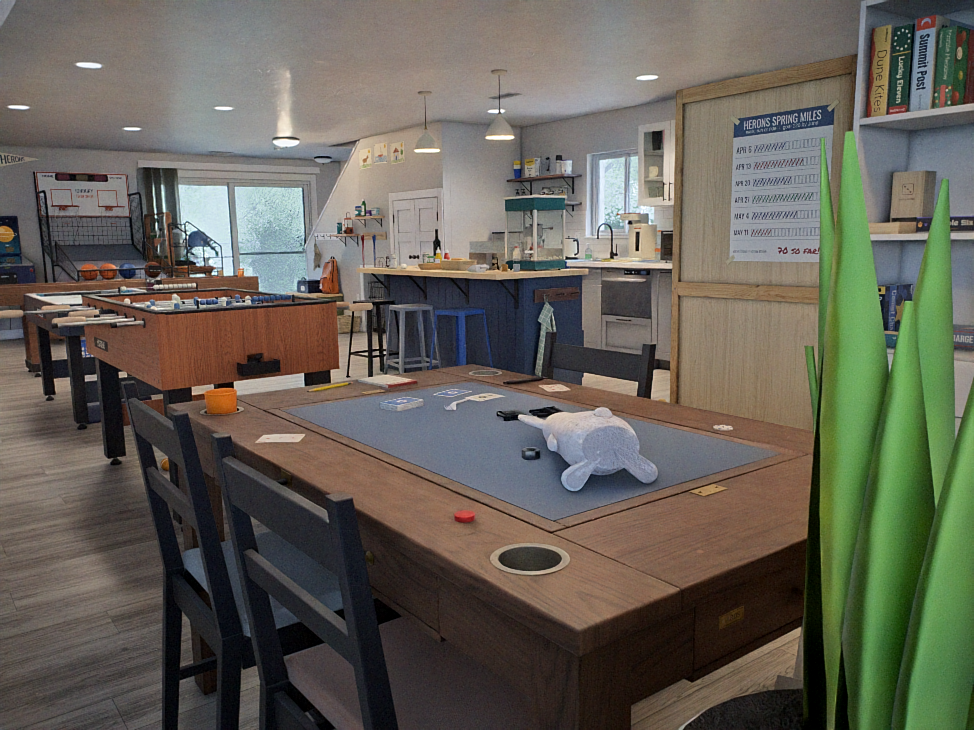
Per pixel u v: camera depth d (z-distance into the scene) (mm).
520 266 5819
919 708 262
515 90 6620
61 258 9794
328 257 10700
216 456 1235
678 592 917
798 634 2346
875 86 2528
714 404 3746
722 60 5630
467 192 8552
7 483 3978
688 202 3737
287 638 1558
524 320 5626
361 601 944
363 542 1239
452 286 6288
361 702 986
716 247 3640
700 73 6072
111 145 9907
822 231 314
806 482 1300
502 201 8842
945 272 309
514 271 5616
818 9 4389
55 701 2078
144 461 1736
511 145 8824
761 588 1043
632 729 1911
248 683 2140
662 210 7389
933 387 309
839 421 269
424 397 2046
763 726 368
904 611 267
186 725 1962
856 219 252
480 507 1207
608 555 1019
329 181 12305
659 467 1397
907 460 253
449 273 5845
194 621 1678
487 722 1164
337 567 946
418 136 8631
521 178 8585
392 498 1257
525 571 971
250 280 8109
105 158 10430
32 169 9963
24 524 3391
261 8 4160
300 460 1483
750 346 3554
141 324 3174
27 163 9924
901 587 265
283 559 1769
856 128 2570
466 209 8571
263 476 1120
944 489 228
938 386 309
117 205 10512
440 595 1070
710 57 5525
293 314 3367
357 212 9688
